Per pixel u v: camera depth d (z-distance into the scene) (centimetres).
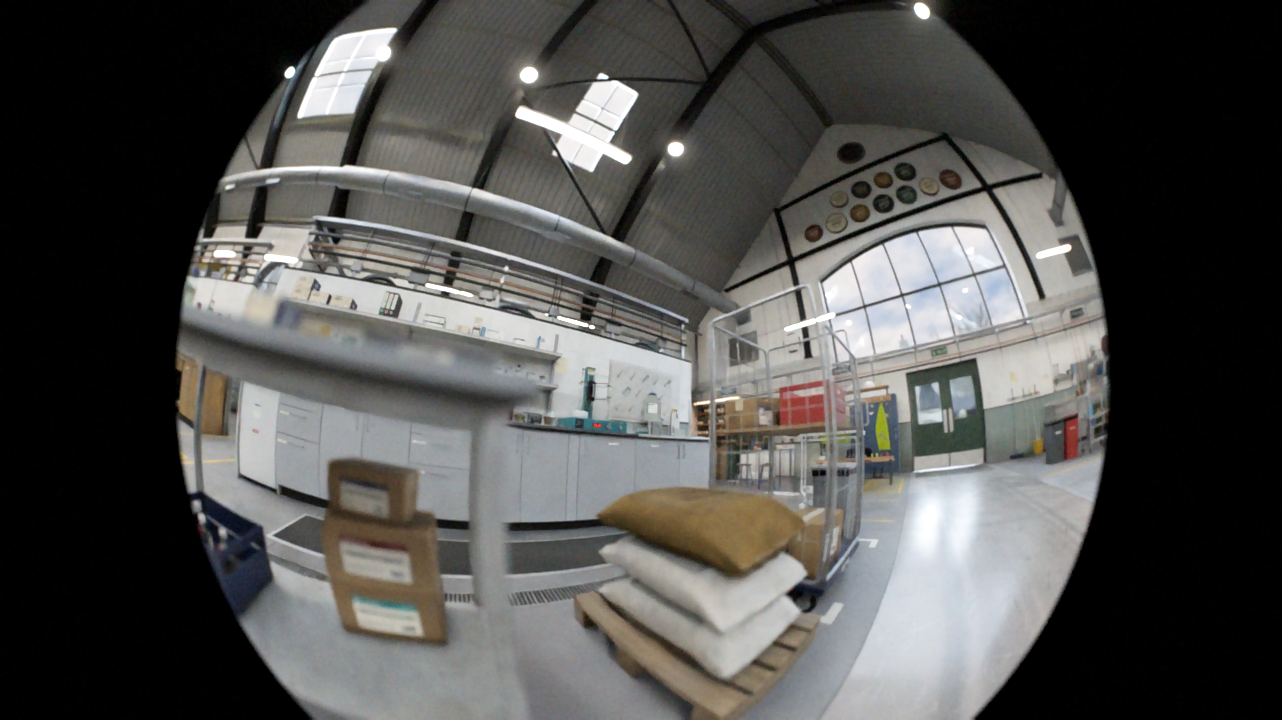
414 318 209.5
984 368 285.0
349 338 35.3
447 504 161.4
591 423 255.5
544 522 210.9
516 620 80.4
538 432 215.0
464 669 31.4
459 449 175.3
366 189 278.8
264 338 10.9
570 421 246.1
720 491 95.2
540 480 208.7
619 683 53.6
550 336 301.9
